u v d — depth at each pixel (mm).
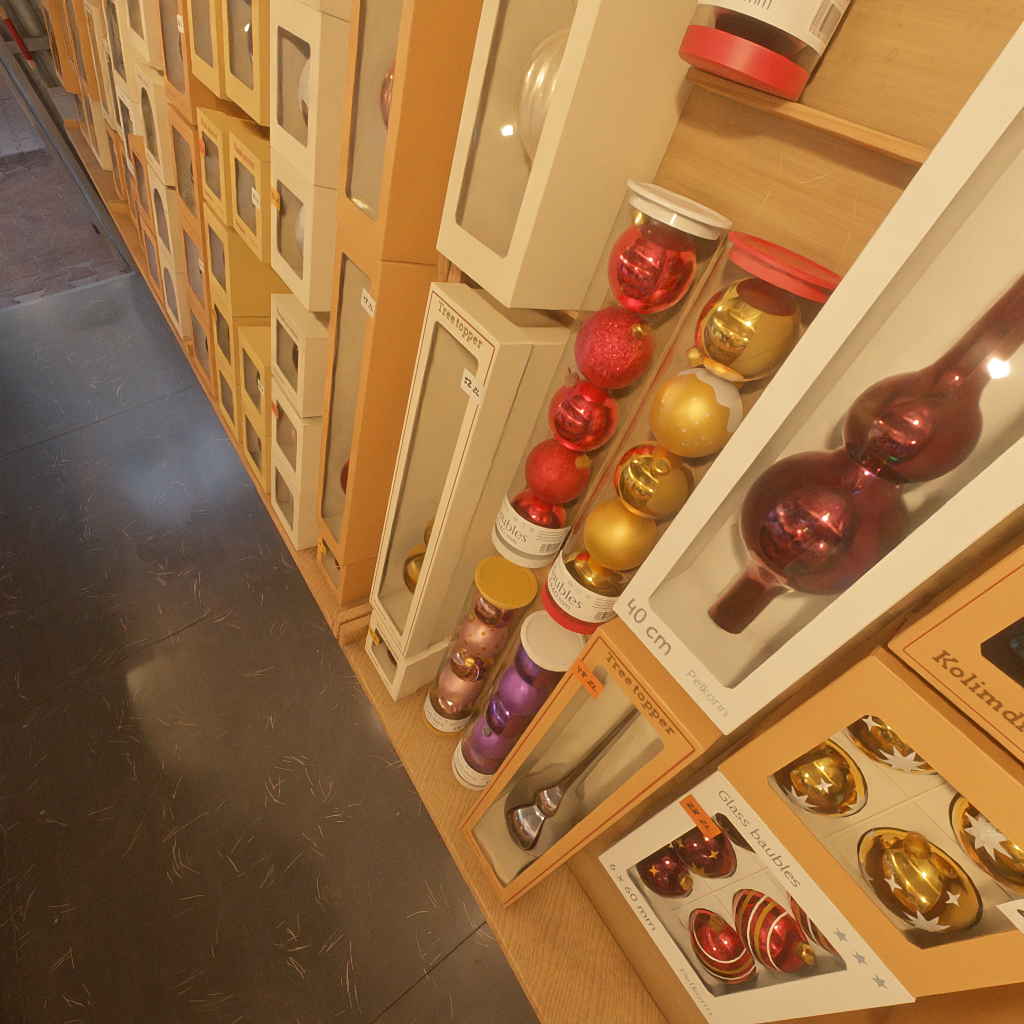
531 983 573
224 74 669
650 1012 587
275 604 1817
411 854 1390
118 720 1584
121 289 2964
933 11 247
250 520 2027
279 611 1801
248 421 988
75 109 2204
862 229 287
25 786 1476
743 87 290
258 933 1290
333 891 1341
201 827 1422
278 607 1810
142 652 1710
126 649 1716
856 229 289
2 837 1405
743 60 255
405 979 1243
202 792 1472
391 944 1281
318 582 866
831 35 261
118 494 2095
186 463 2196
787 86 263
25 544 1952
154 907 1319
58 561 1910
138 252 1486
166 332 2740
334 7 453
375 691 760
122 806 1450
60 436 2281
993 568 220
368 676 773
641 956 596
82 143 1957
